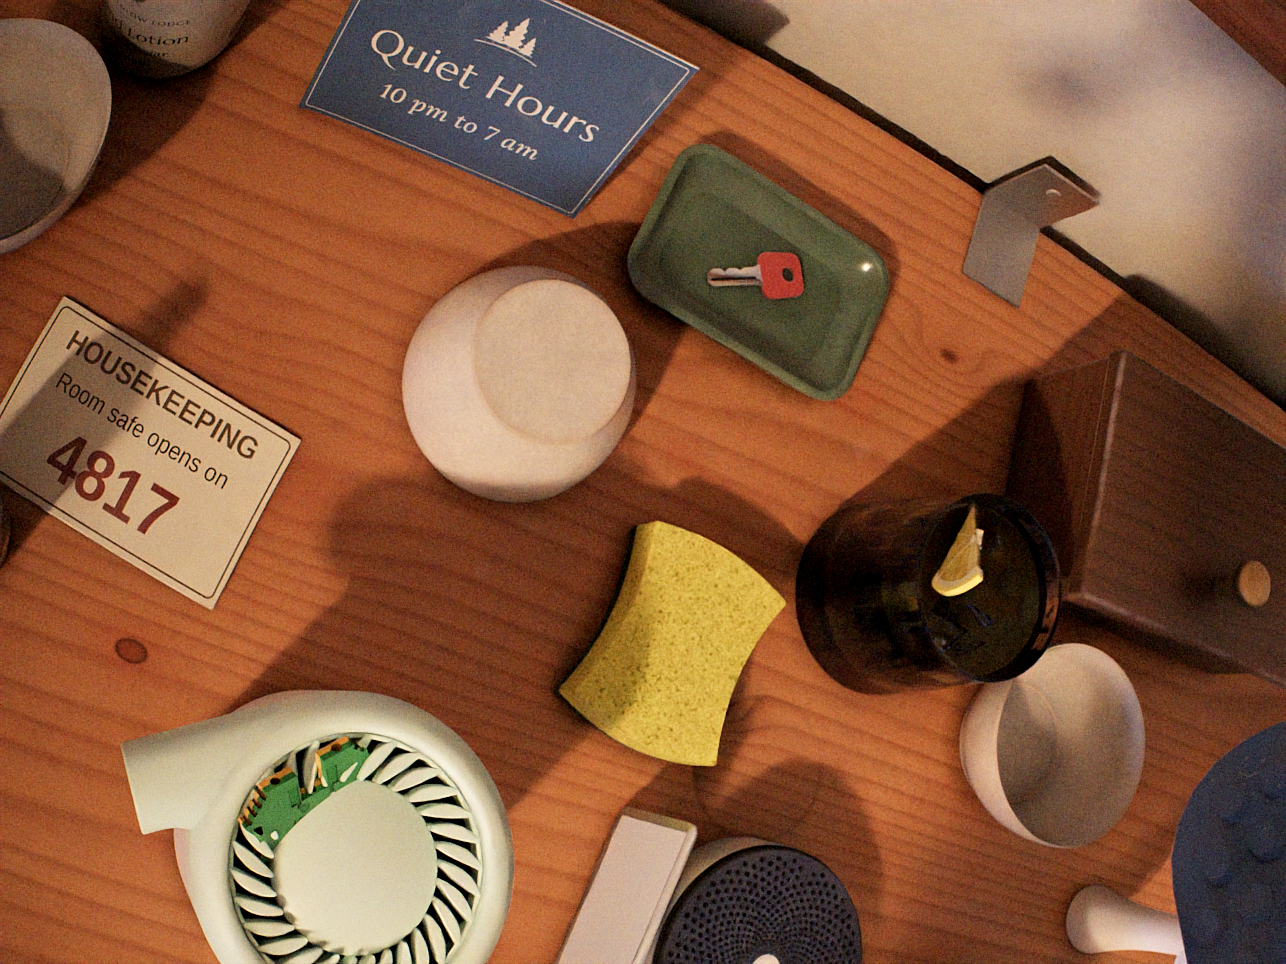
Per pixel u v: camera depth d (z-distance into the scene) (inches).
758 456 23.12
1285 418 31.54
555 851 20.96
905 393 24.92
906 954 24.86
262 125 17.83
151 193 16.82
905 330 24.93
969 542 21.17
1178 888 3.78
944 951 25.36
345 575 19.01
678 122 22.15
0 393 15.58
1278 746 3.69
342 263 18.81
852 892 24.18
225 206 17.60
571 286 19.04
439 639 19.89
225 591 17.91
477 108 18.58
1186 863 3.80
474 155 19.57
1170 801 28.94
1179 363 29.31
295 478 18.53
